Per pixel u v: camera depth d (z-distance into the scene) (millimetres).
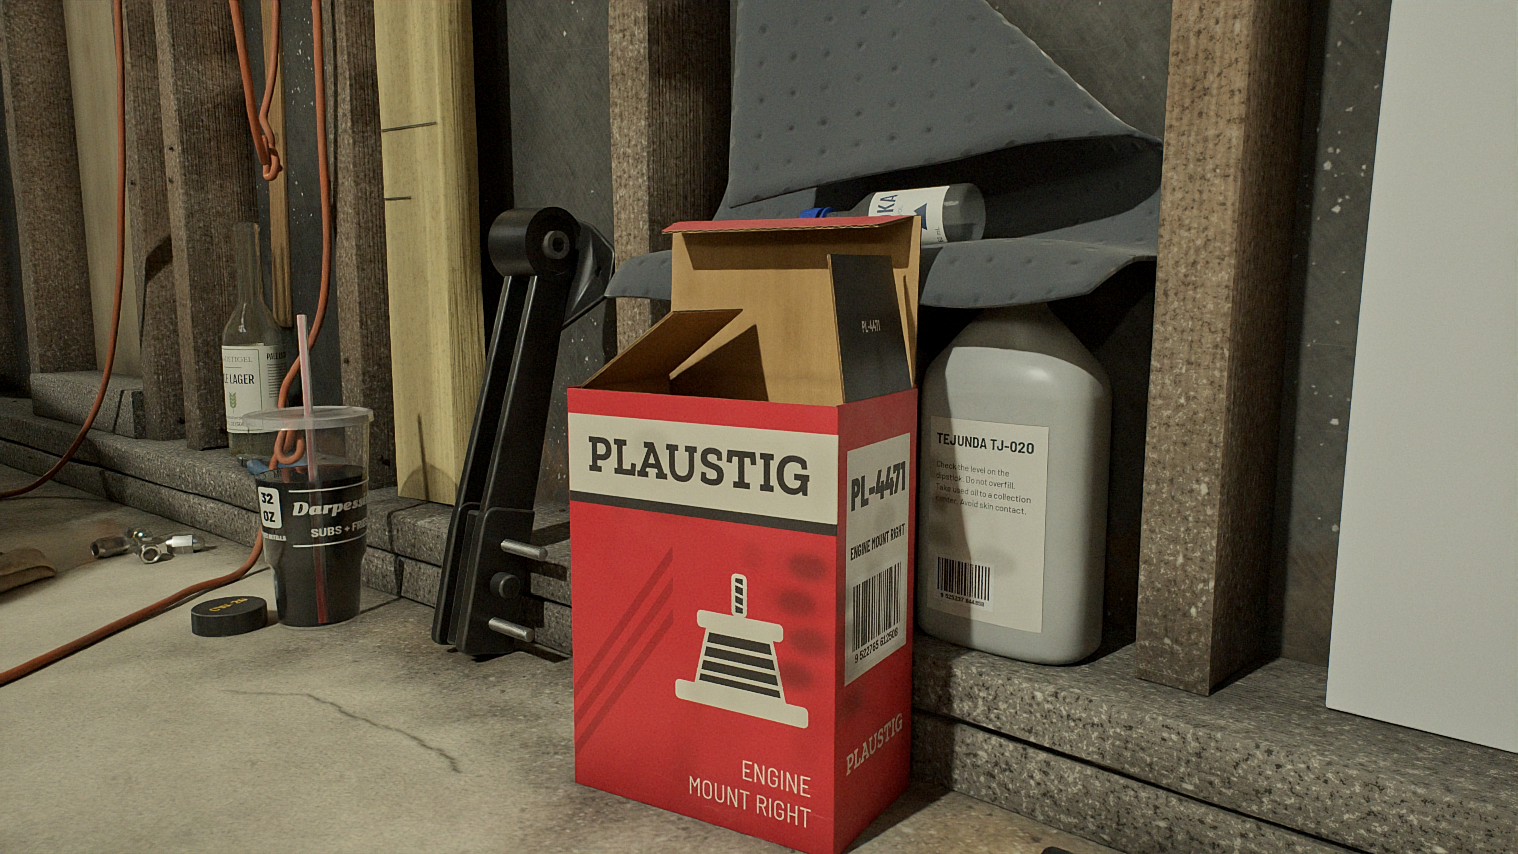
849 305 552
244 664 845
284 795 635
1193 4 544
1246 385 573
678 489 583
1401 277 529
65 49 1675
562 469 1042
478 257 1016
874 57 679
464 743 702
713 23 837
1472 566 517
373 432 1106
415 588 992
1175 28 551
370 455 1106
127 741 710
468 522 859
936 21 662
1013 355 608
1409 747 518
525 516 862
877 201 647
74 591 1040
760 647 569
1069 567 603
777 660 564
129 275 1620
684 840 582
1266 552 625
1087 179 667
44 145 1664
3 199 1970
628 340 833
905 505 608
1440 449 522
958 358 630
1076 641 610
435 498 1041
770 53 707
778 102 700
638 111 801
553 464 1050
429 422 1033
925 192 632
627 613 612
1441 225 518
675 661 598
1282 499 625
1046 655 611
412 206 1014
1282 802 514
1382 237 533
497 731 719
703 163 842
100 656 865
